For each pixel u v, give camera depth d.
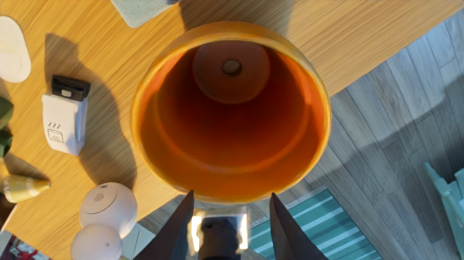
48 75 0.311
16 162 0.377
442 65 1.272
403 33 0.303
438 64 1.269
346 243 1.981
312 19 0.294
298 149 0.250
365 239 1.973
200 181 0.255
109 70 0.313
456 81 1.321
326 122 0.209
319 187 1.659
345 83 0.335
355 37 0.305
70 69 0.309
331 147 1.505
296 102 0.255
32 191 0.377
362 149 1.524
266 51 0.298
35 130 0.350
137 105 0.194
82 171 0.390
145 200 0.424
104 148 0.370
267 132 0.286
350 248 2.021
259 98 0.321
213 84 0.317
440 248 2.167
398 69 1.279
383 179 1.657
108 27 0.287
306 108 0.239
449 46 1.219
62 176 0.394
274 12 0.289
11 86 0.314
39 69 0.306
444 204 1.529
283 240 0.137
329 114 0.204
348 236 1.936
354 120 1.421
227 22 0.195
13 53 0.289
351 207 1.773
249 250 1.960
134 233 1.688
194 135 0.280
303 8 0.287
